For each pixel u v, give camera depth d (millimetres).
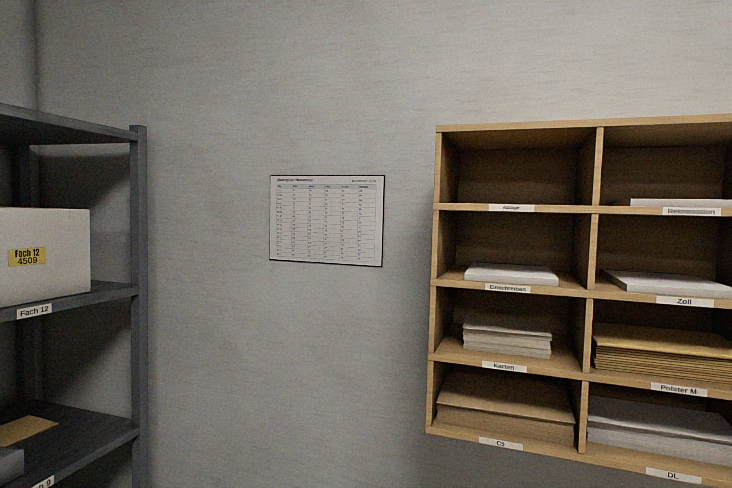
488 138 815
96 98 1317
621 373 715
